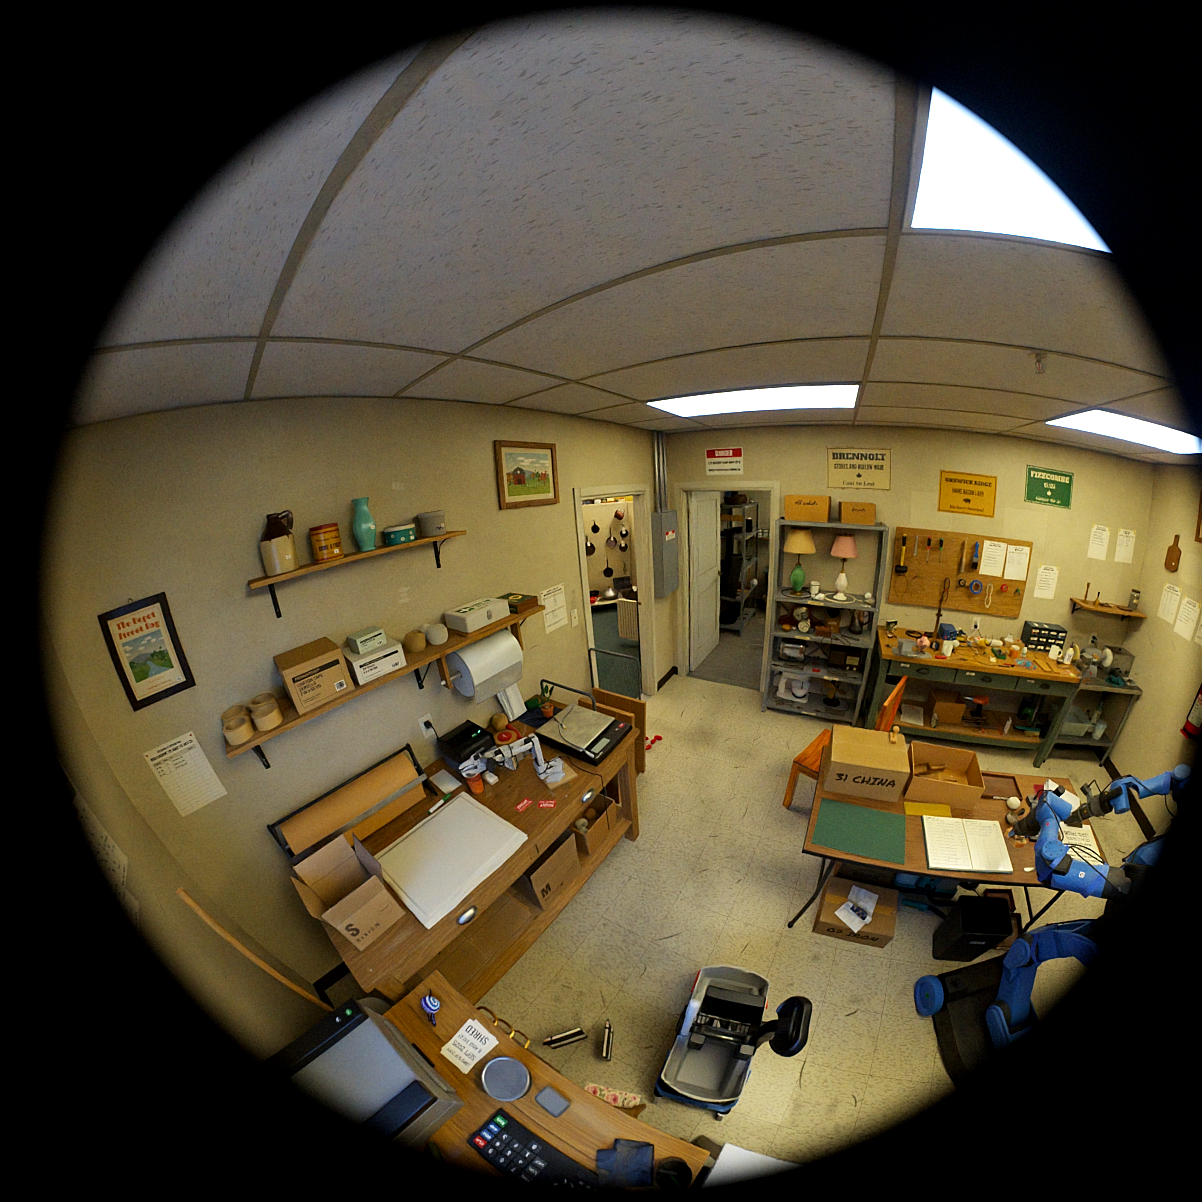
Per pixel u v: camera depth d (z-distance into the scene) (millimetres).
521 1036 912
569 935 1455
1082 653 1624
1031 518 1873
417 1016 585
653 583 3452
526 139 245
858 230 393
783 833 1986
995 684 1912
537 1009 1051
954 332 676
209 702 755
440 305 657
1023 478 1836
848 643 2716
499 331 864
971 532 2209
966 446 2050
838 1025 813
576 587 2496
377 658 1149
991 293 430
